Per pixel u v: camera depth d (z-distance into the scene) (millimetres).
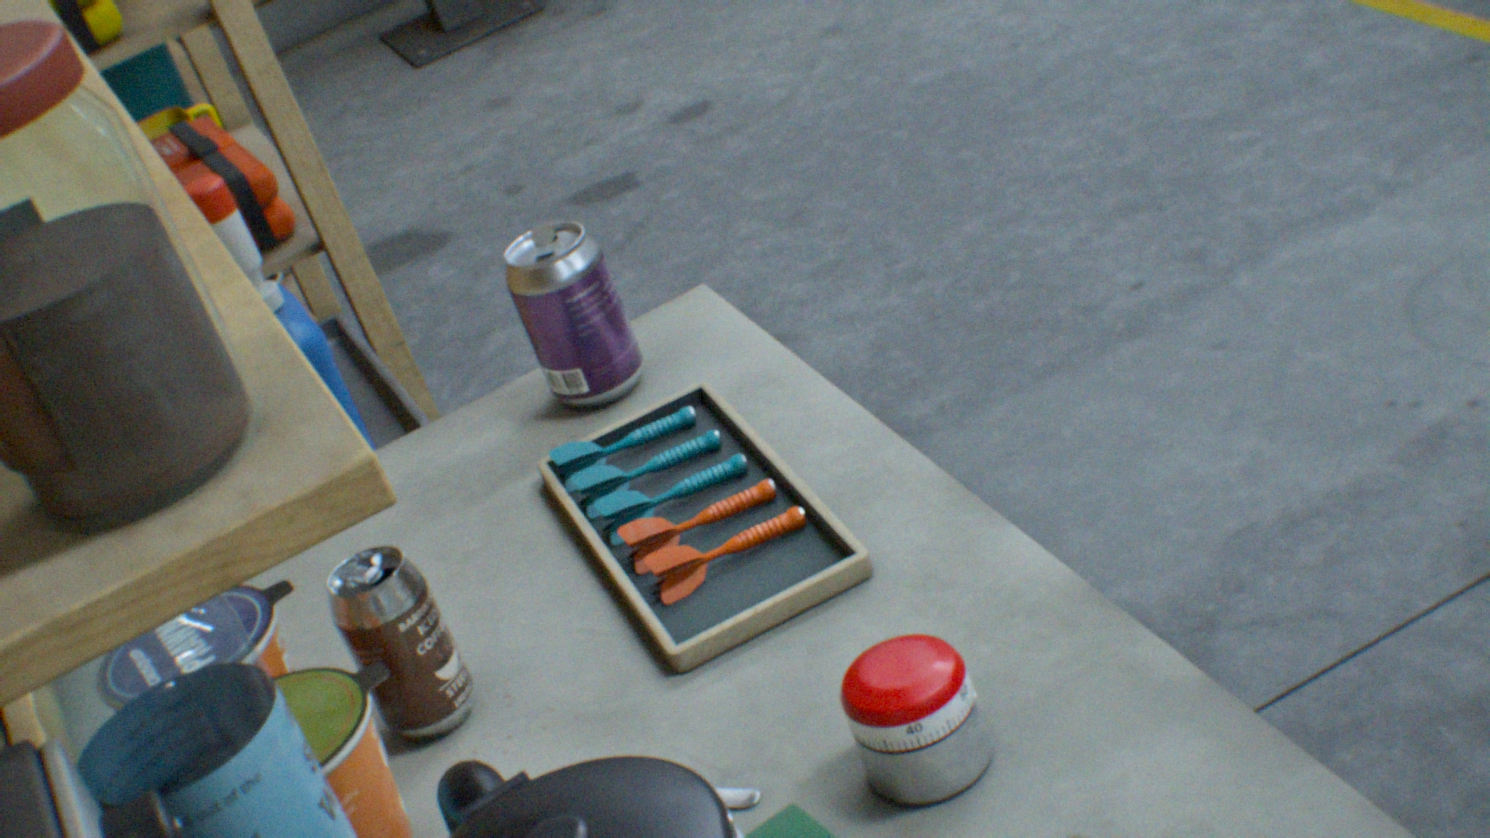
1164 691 1103
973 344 3268
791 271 3653
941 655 1080
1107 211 3478
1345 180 3322
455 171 4498
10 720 1291
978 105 3960
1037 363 3167
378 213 4440
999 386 3148
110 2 2961
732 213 3913
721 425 1452
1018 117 3866
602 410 1530
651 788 796
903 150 3904
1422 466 2690
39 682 615
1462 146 3296
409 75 5078
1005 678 1151
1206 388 2977
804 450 1401
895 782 1084
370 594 1216
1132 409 2991
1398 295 3018
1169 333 3122
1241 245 3260
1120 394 3031
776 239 3770
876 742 1074
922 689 1064
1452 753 2282
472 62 5017
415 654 1234
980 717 1092
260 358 708
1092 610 1175
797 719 1177
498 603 1366
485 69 4950
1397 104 3466
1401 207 3206
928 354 3286
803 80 4315
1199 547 2695
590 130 4451
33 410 619
